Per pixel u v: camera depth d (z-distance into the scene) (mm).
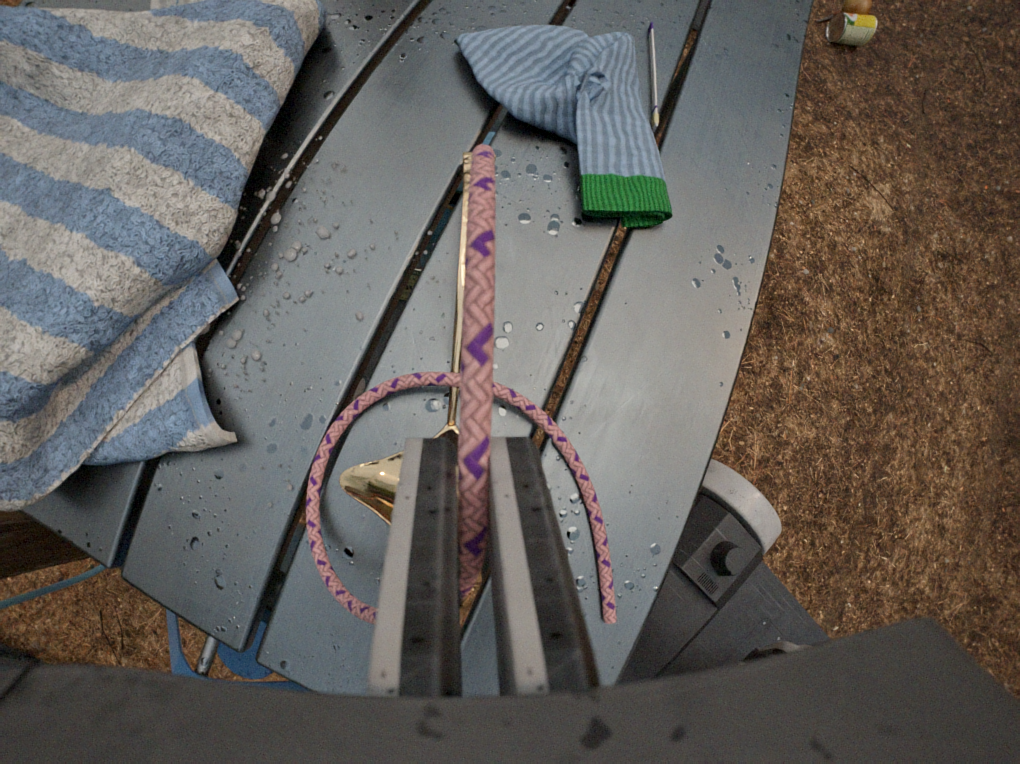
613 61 220
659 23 265
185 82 176
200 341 220
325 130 245
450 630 56
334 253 225
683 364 230
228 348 217
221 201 190
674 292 235
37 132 201
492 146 241
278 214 227
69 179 176
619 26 262
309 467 212
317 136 240
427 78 245
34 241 169
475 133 241
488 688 202
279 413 214
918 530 948
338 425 208
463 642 205
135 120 174
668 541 217
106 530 198
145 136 171
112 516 200
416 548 67
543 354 226
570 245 235
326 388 217
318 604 202
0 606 419
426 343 223
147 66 195
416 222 231
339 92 241
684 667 709
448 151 239
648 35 262
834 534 932
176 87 175
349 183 233
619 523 217
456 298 210
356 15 251
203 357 215
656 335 231
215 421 211
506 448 93
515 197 237
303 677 196
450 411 212
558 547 69
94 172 169
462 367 89
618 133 228
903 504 954
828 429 966
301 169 242
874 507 948
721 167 249
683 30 266
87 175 170
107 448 191
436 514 74
